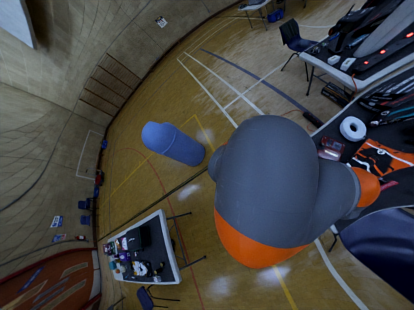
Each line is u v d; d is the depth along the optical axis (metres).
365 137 0.489
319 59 0.783
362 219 0.538
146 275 0.985
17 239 2.271
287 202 0.098
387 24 0.503
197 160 1.990
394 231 0.473
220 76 2.589
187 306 1.294
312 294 0.744
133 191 3.011
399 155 0.360
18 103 3.487
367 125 0.481
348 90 1.094
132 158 3.662
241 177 0.118
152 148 1.414
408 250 0.452
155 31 4.695
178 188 2.155
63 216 3.073
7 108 3.266
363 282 0.650
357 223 0.548
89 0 2.924
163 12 3.977
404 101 0.413
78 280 2.556
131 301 1.866
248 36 2.606
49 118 4.006
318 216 0.138
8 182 2.540
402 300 0.602
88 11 3.023
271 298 0.900
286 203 0.098
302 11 1.911
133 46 4.854
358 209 0.215
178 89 3.476
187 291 1.409
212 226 1.596
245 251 0.113
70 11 2.961
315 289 0.747
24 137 3.113
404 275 0.422
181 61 4.275
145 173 2.939
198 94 2.801
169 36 5.171
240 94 2.092
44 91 3.960
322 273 0.767
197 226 1.715
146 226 1.229
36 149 3.182
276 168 0.103
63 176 3.862
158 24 4.444
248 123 0.137
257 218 0.105
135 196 2.883
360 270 0.665
